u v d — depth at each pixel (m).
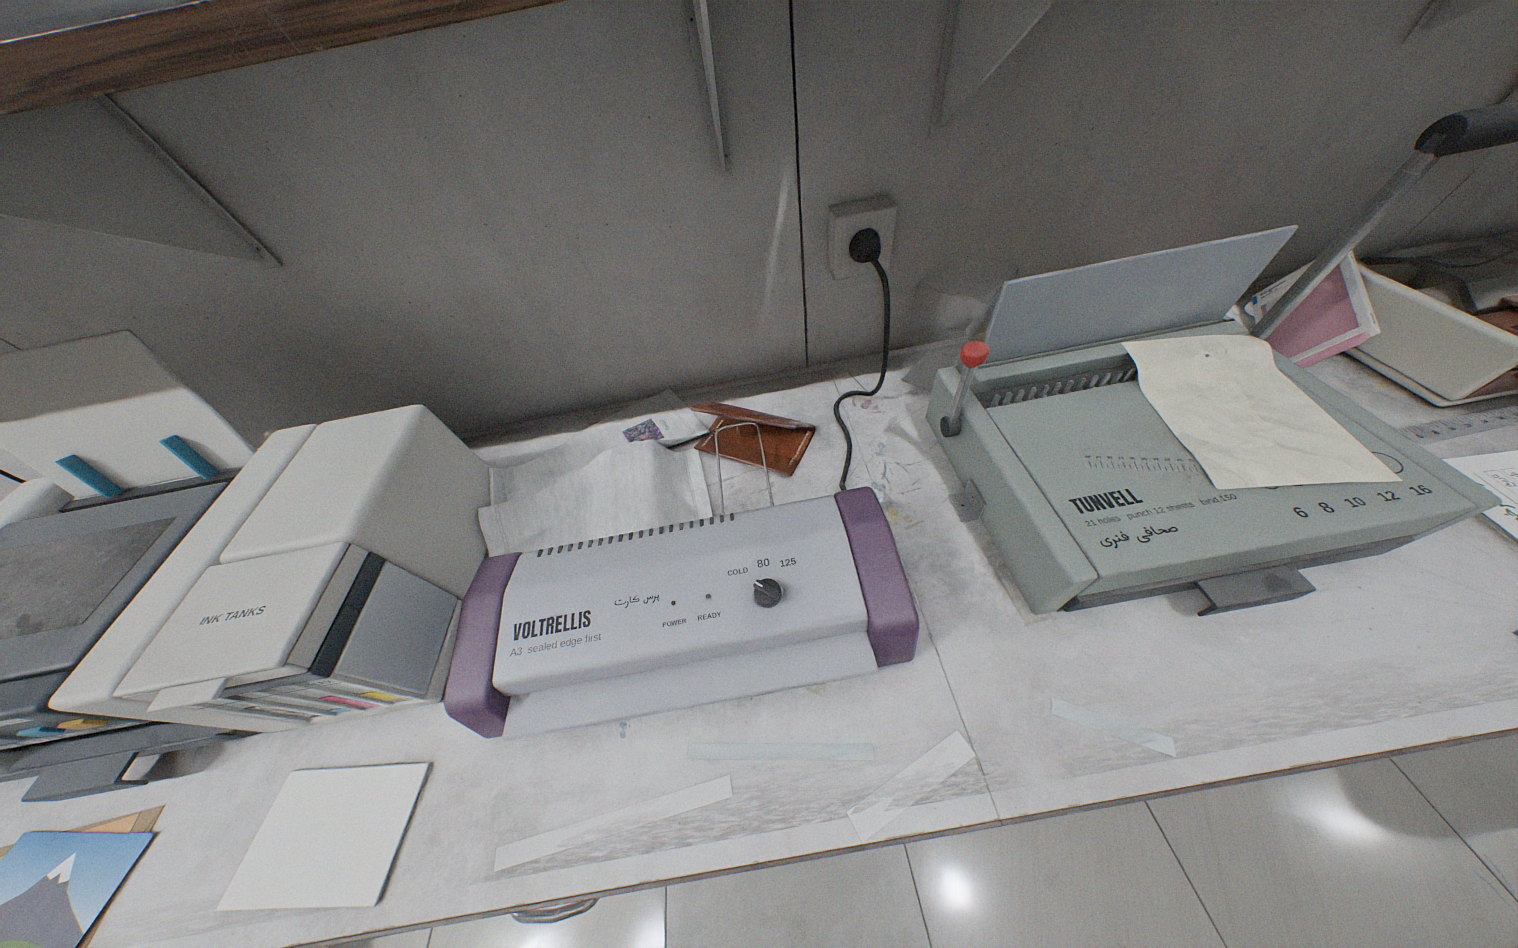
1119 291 0.435
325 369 0.584
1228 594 0.369
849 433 0.586
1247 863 0.908
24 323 0.489
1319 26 0.442
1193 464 0.390
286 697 0.348
